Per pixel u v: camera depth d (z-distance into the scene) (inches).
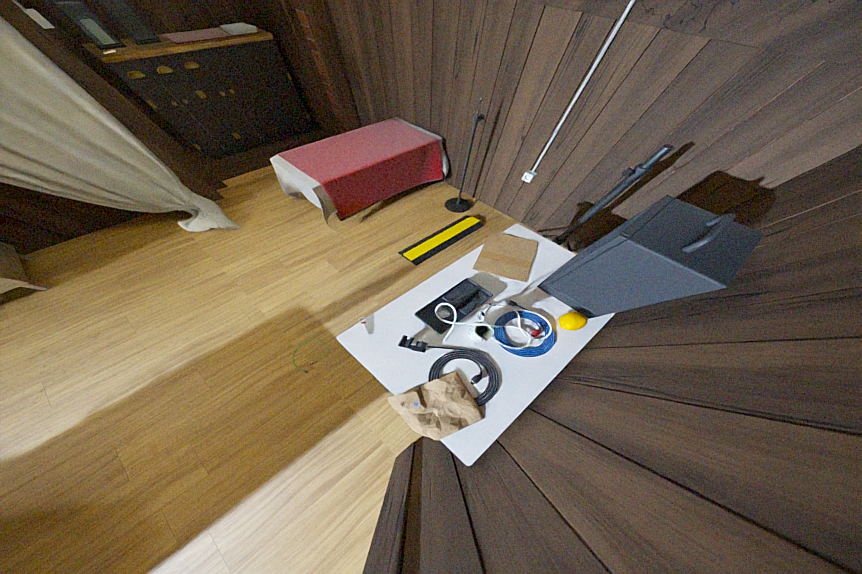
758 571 7.70
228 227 71.20
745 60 29.79
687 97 35.13
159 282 62.53
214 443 44.78
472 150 68.84
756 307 17.69
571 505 13.84
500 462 22.13
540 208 68.94
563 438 19.19
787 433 10.22
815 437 9.54
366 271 66.54
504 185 71.13
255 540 38.27
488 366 27.43
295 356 53.69
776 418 10.98
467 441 23.72
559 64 41.91
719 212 43.00
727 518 9.19
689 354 18.05
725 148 36.61
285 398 49.16
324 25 65.69
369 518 40.07
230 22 73.72
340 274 65.73
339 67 75.63
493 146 63.23
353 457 44.36
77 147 50.42
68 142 49.20
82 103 46.58
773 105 30.99
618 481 13.23
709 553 8.72
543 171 59.42
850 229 18.24
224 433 45.66
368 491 41.89
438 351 28.38
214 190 76.51
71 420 45.95
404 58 60.44
